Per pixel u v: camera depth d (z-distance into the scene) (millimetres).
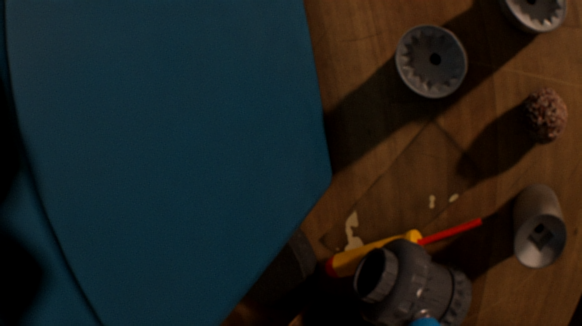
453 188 240
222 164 165
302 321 333
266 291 397
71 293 73
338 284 354
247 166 184
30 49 75
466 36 189
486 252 238
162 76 129
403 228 281
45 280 67
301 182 240
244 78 179
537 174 190
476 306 259
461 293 217
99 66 102
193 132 147
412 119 241
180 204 141
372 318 219
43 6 76
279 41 210
